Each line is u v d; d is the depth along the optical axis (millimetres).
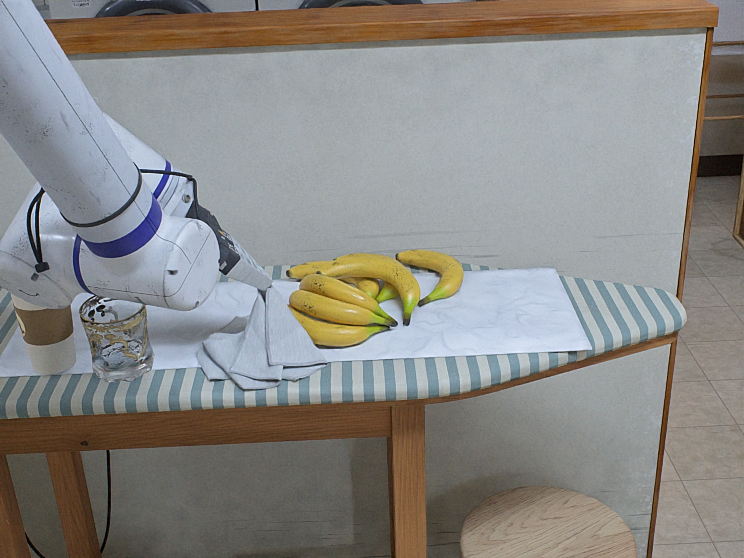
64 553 1981
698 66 1579
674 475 2457
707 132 4307
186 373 1291
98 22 1599
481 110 1600
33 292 1076
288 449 1885
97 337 1232
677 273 1743
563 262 1727
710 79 4202
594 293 1460
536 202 1675
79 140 870
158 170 1107
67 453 1660
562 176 1655
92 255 1021
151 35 1518
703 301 3303
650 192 1673
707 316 3206
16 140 853
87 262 1026
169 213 1164
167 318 1428
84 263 1028
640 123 1618
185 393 1247
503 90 1586
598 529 1623
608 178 1659
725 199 4137
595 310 1411
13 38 778
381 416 1316
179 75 1559
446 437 1884
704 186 4285
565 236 1704
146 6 3176
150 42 1523
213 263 1057
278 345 1292
